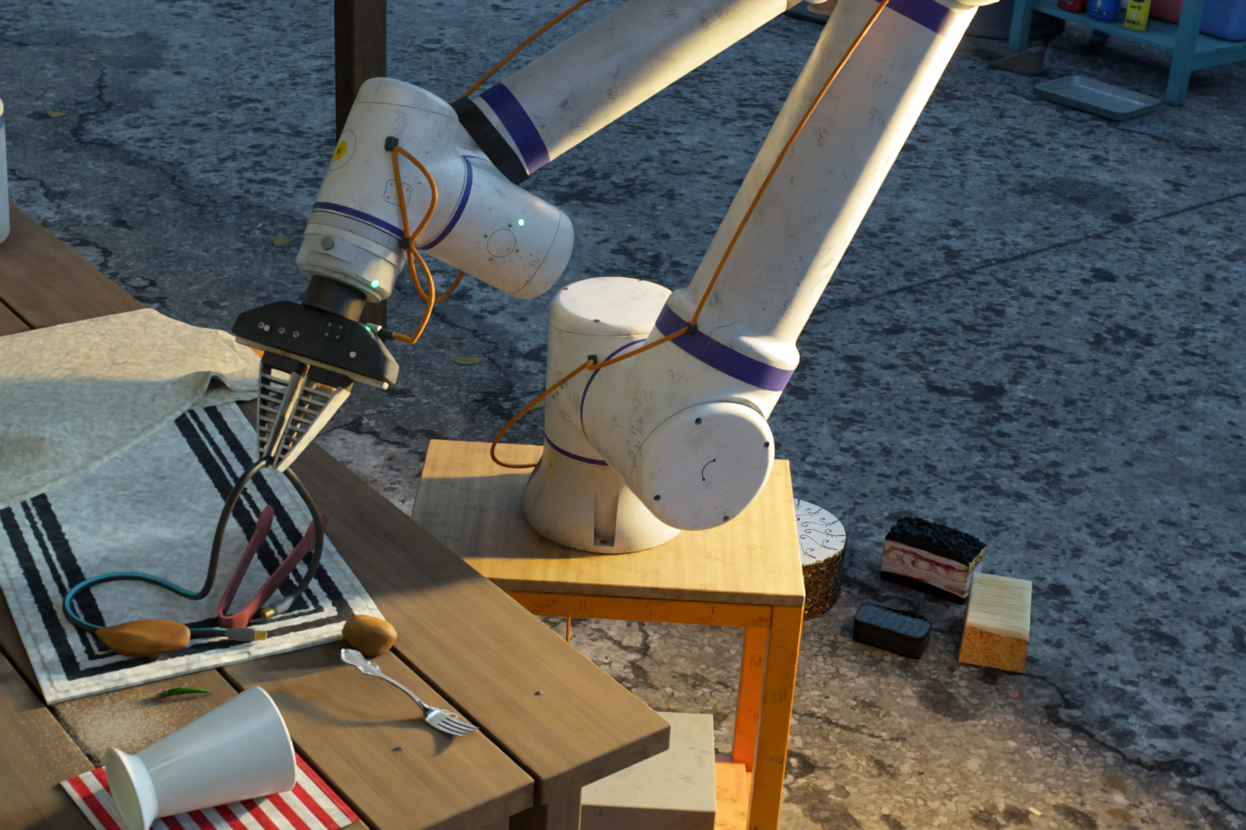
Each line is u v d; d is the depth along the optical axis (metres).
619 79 1.938
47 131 5.244
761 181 1.942
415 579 1.890
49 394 2.185
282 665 1.742
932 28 1.881
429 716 1.678
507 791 1.598
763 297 1.947
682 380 1.963
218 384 2.226
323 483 2.055
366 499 2.029
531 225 1.815
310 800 1.567
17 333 2.336
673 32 1.944
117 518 1.951
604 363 1.966
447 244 1.784
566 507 2.186
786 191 1.924
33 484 1.995
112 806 1.544
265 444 1.738
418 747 1.644
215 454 2.089
